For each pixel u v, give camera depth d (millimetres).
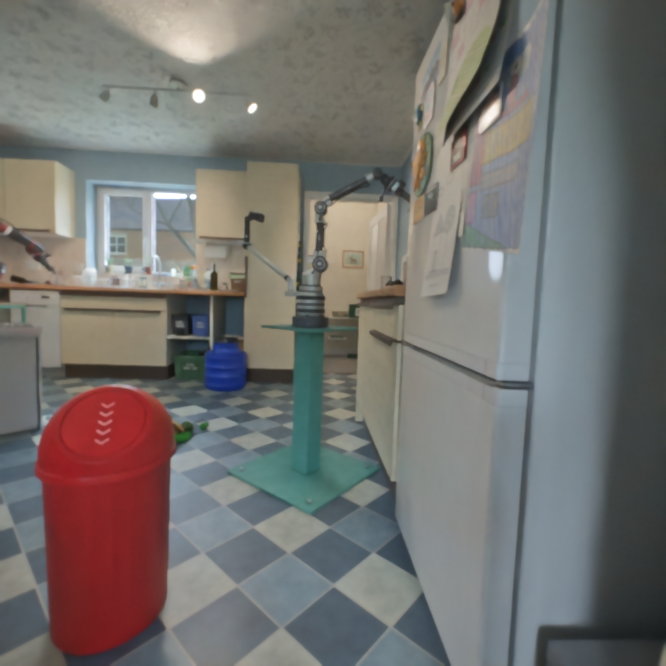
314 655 872
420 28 2094
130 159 4056
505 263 639
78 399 895
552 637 691
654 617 699
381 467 1879
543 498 670
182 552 1208
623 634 698
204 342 4241
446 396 892
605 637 697
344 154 3904
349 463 1895
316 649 887
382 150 3769
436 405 962
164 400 2976
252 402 3008
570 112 621
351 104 2919
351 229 5808
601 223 638
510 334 645
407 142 3564
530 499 669
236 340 3404
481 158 740
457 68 875
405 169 4018
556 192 630
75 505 817
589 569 685
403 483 1274
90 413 881
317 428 1789
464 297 803
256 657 862
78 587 835
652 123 630
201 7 1999
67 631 847
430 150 1057
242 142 3696
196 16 2064
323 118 3157
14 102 3071
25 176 3726
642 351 659
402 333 1388
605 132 627
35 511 1406
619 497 677
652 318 655
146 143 3802
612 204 637
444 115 916
